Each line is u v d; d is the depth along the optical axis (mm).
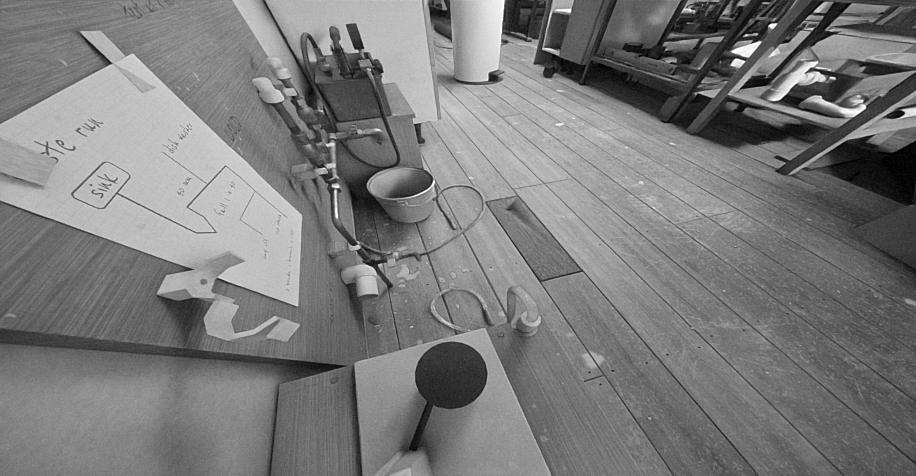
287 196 438
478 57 1914
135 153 202
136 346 165
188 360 207
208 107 314
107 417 152
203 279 198
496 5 1678
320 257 483
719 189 1069
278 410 272
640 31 1824
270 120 481
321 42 909
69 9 193
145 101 226
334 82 681
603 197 1052
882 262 802
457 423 251
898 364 603
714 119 1529
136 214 187
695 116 1516
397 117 808
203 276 199
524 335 319
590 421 259
